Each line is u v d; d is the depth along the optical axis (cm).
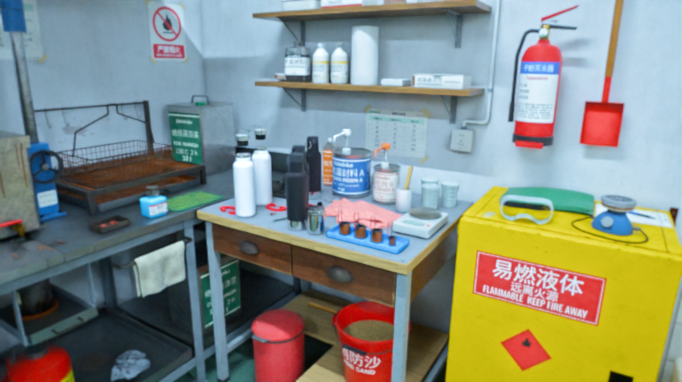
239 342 195.8
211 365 201.7
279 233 148.8
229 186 202.5
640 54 143.2
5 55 166.8
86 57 193.5
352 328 173.1
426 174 192.4
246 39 229.1
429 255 147.5
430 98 184.2
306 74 197.5
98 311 210.7
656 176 148.0
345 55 188.2
